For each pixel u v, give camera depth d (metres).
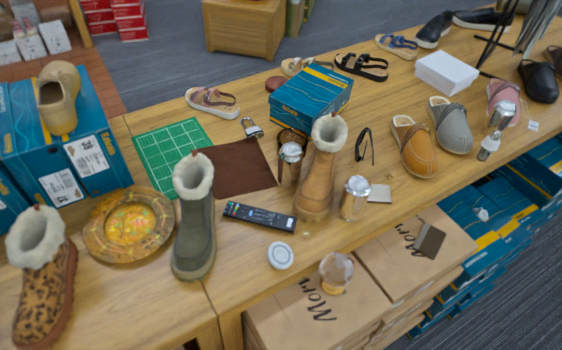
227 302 0.822
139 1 2.908
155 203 0.975
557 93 1.319
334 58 1.528
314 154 0.985
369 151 1.161
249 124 1.232
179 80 2.753
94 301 0.814
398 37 1.531
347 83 1.225
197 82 2.741
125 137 1.175
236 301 0.824
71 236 0.924
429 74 1.391
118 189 1.031
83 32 2.928
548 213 1.705
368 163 1.126
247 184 1.055
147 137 1.174
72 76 0.949
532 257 1.812
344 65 1.451
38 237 0.821
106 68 2.840
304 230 0.933
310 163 1.062
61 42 2.933
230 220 0.972
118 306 0.808
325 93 1.185
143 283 0.846
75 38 3.139
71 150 0.873
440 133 1.178
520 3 1.795
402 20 3.523
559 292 1.689
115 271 0.864
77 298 0.817
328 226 0.967
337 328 0.855
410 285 0.932
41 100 0.887
